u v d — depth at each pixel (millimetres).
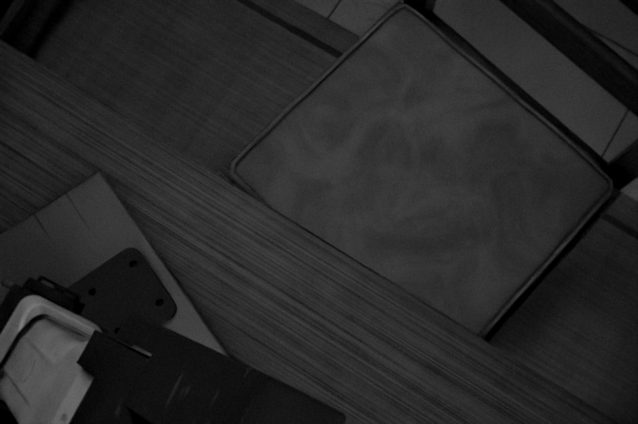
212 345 630
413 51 1016
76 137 684
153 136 687
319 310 652
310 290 656
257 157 976
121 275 632
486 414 635
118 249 648
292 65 1531
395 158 975
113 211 656
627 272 1445
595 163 1046
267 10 1561
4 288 636
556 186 974
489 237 954
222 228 668
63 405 303
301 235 668
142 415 245
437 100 995
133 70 1517
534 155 983
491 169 975
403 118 987
